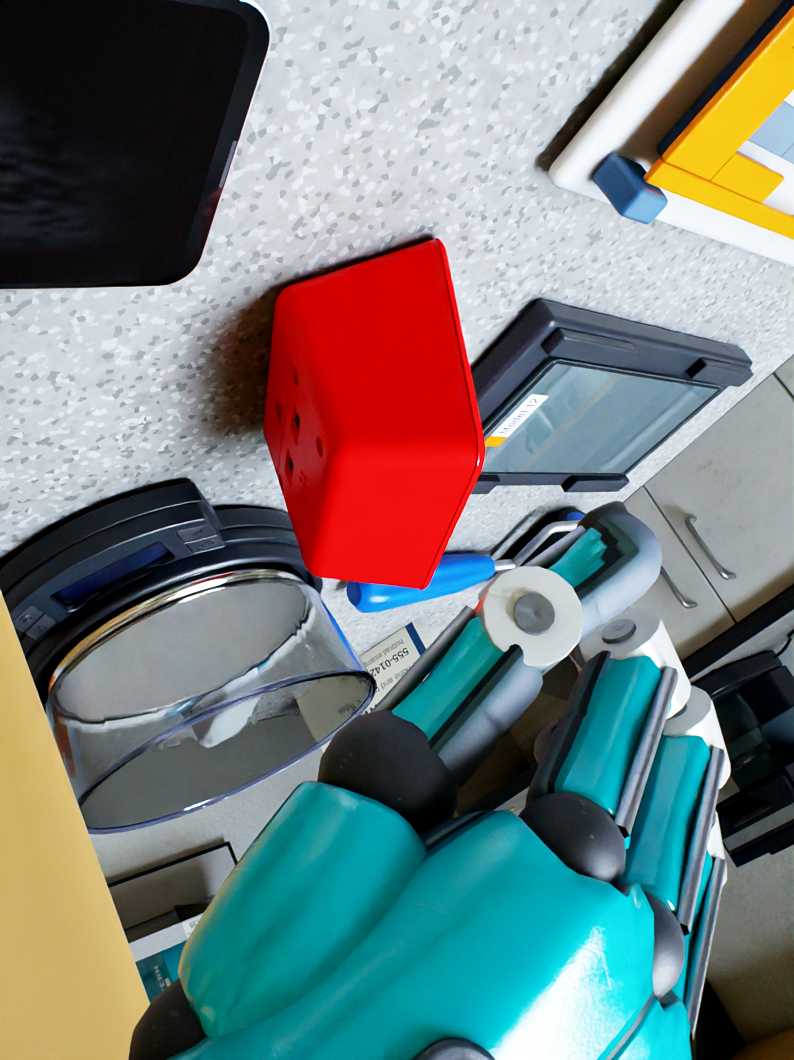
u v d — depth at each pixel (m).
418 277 0.265
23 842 0.213
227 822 1.824
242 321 0.269
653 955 0.094
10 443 0.266
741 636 1.613
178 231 0.216
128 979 0.209
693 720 0.119
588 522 0.111
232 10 0.177
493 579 0.540
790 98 0.285
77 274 0.213
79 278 0.214
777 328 0.458
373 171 0.243
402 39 0.213
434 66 0.224
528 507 0.504
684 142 0.254
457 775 0.098
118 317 0.244
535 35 0.231
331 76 0.213
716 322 0.419
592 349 0.346
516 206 0.283
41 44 0.166
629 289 0.358
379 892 0.087
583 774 0.097
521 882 0.086
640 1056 0.091
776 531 1.583
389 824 0.090
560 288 0.334
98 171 0.193
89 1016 0.200
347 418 0.242
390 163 0.244
